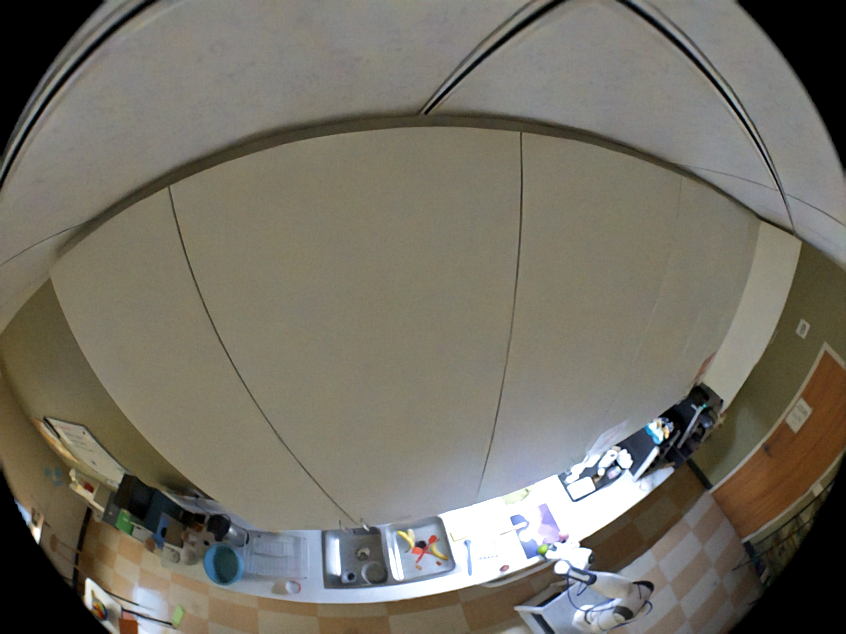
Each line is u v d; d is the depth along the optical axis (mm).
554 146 297
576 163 314
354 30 80
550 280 408
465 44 103
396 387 451
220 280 296
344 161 266
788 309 645
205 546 909
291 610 1045
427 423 521
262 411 428
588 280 427
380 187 291
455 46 106
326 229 301
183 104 90
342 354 395
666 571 816
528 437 660
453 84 184
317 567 989
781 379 687
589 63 98
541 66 122
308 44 84
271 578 858
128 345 291
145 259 245
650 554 1071
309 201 280
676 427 1103
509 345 460
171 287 278
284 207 276
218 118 142
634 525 1419
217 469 497
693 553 790
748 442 941
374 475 597
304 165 258
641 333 563
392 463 579
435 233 333
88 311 231
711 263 528
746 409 1064
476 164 297
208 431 424
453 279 371
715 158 182
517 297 410
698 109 87
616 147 350
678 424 1116
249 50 70
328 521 745
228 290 306
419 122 296
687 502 1322
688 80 60
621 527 1462
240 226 272
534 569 974
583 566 685
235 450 466
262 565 923
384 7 63
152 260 250
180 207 234
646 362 655
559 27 67
